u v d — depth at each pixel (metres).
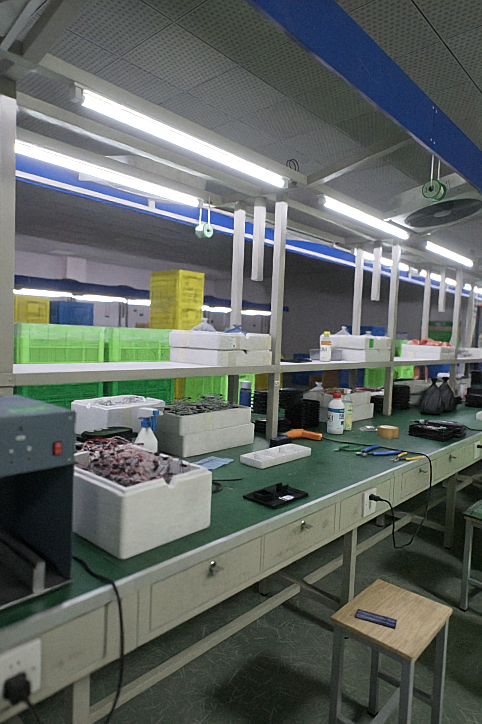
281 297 2.167
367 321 13.072
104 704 1.382
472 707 1.610
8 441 0.791
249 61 3.309
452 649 1.910
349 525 1.564
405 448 2.151
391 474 1.767
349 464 1.838
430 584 2.415
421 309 12.047
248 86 3.646
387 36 2.979
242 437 2.075
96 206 7.416
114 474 1.182
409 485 1.910
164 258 12.428
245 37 3.047
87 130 1.558
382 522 3.123
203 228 2.292
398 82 1.438
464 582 2.178
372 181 5.719
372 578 2.452
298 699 1.614
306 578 2.151
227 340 1.930
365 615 1.344
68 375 1.421
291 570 2.502
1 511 1.040
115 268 14.130
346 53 1.218
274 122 4.244
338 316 13.691
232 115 4.141
